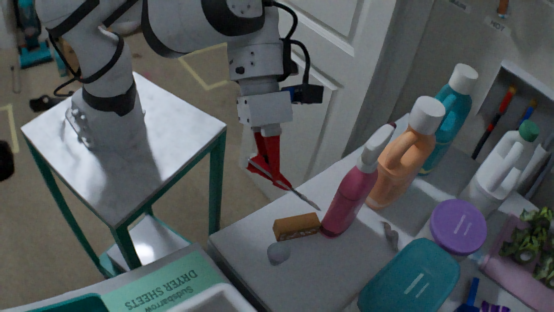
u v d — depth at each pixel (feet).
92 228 4.625
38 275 3.530
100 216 1.877
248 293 1.707
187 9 1.473
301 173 4.841
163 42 1.636
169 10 1.549
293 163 4.944
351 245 1.950
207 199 5.655
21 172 5.082
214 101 7.938
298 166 4.861
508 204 2.237
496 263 1.729
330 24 3.774
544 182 2.423
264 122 1.607
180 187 5.772
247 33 1.588
